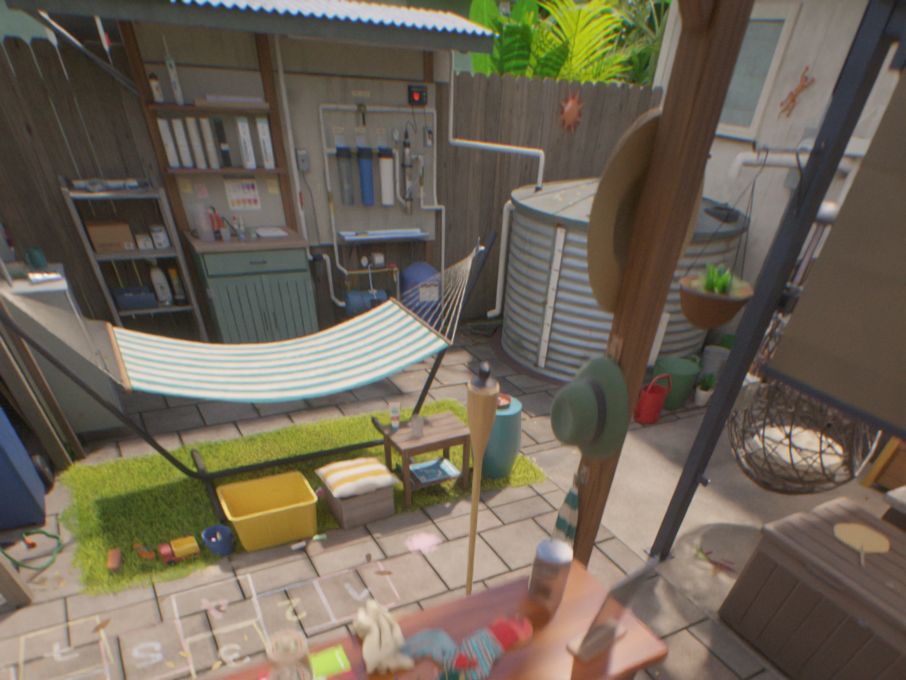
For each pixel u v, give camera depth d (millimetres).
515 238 4466
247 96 3642
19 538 2868
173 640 2459
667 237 1192
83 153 3490
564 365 4630
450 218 4805
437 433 3069
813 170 1807
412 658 1096
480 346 5177
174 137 3629
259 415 3998
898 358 1802
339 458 3613
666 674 2508
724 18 946
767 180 4441
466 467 3279
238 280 3940
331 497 3038
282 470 3464
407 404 4235
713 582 2985
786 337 2090
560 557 1134
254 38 3498
